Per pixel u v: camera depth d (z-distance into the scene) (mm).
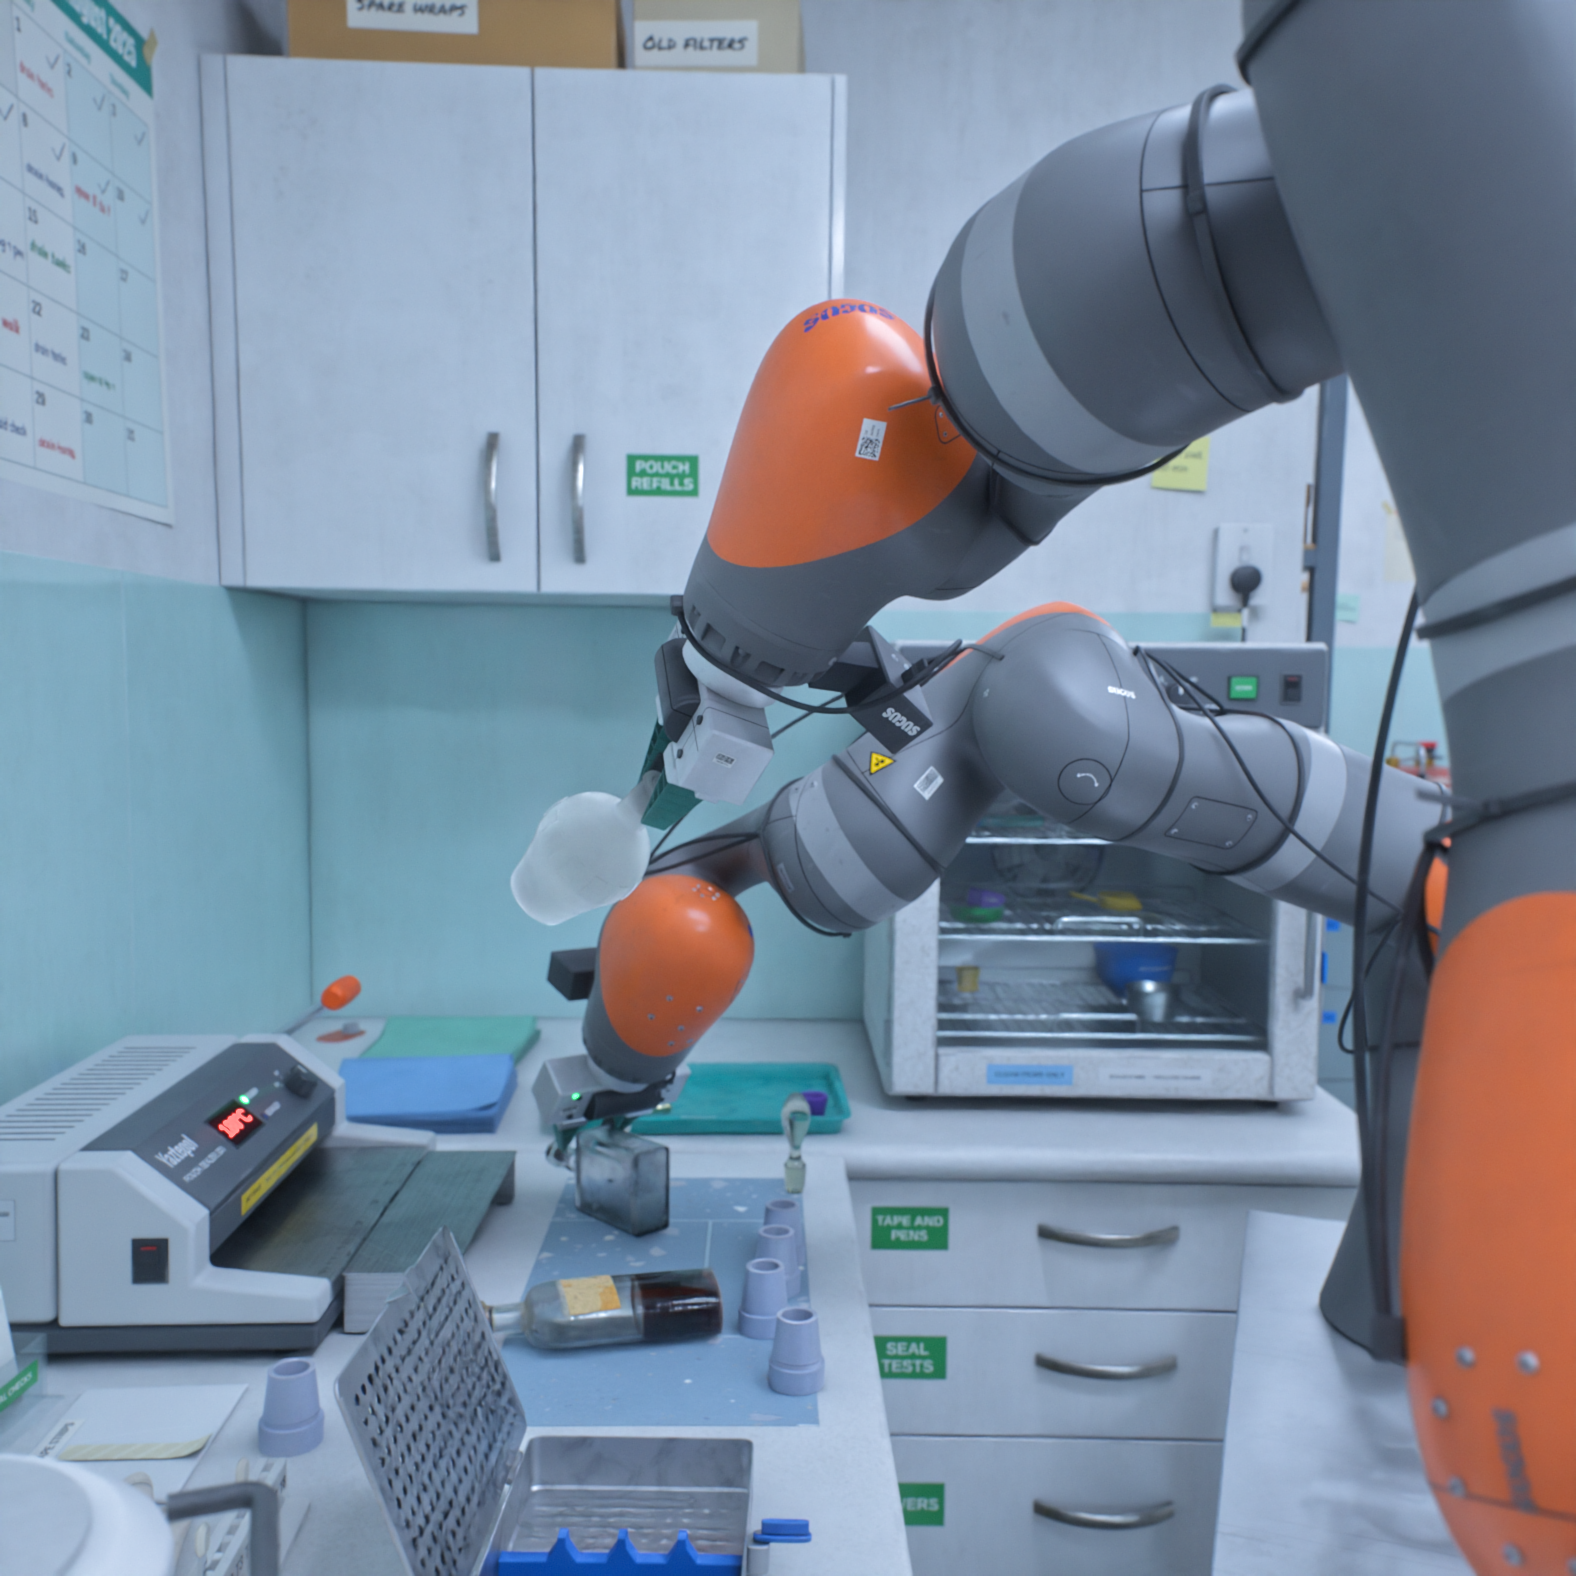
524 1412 973
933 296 705
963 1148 1666
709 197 1845
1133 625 2219
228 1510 527
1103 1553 1716
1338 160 461
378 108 1832
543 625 2207
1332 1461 1106
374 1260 1209
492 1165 1438
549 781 2227
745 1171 1575
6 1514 483
